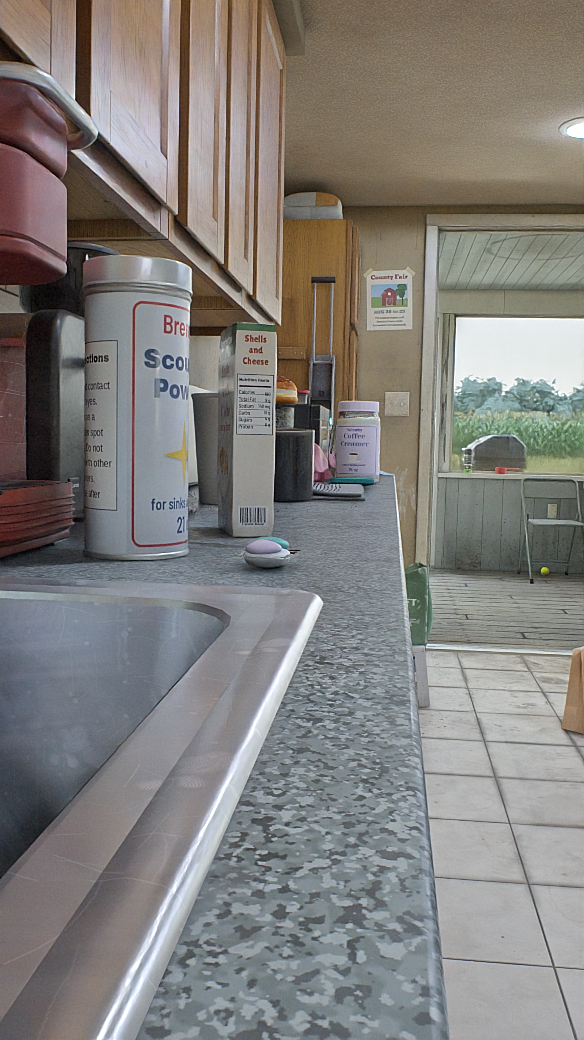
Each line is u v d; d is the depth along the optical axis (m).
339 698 0.259
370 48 2.278
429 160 3.183
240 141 1.589
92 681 0.407
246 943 0.130
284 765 0.204
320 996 0.118
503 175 3.336
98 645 0.406
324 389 3.466
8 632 0.412
